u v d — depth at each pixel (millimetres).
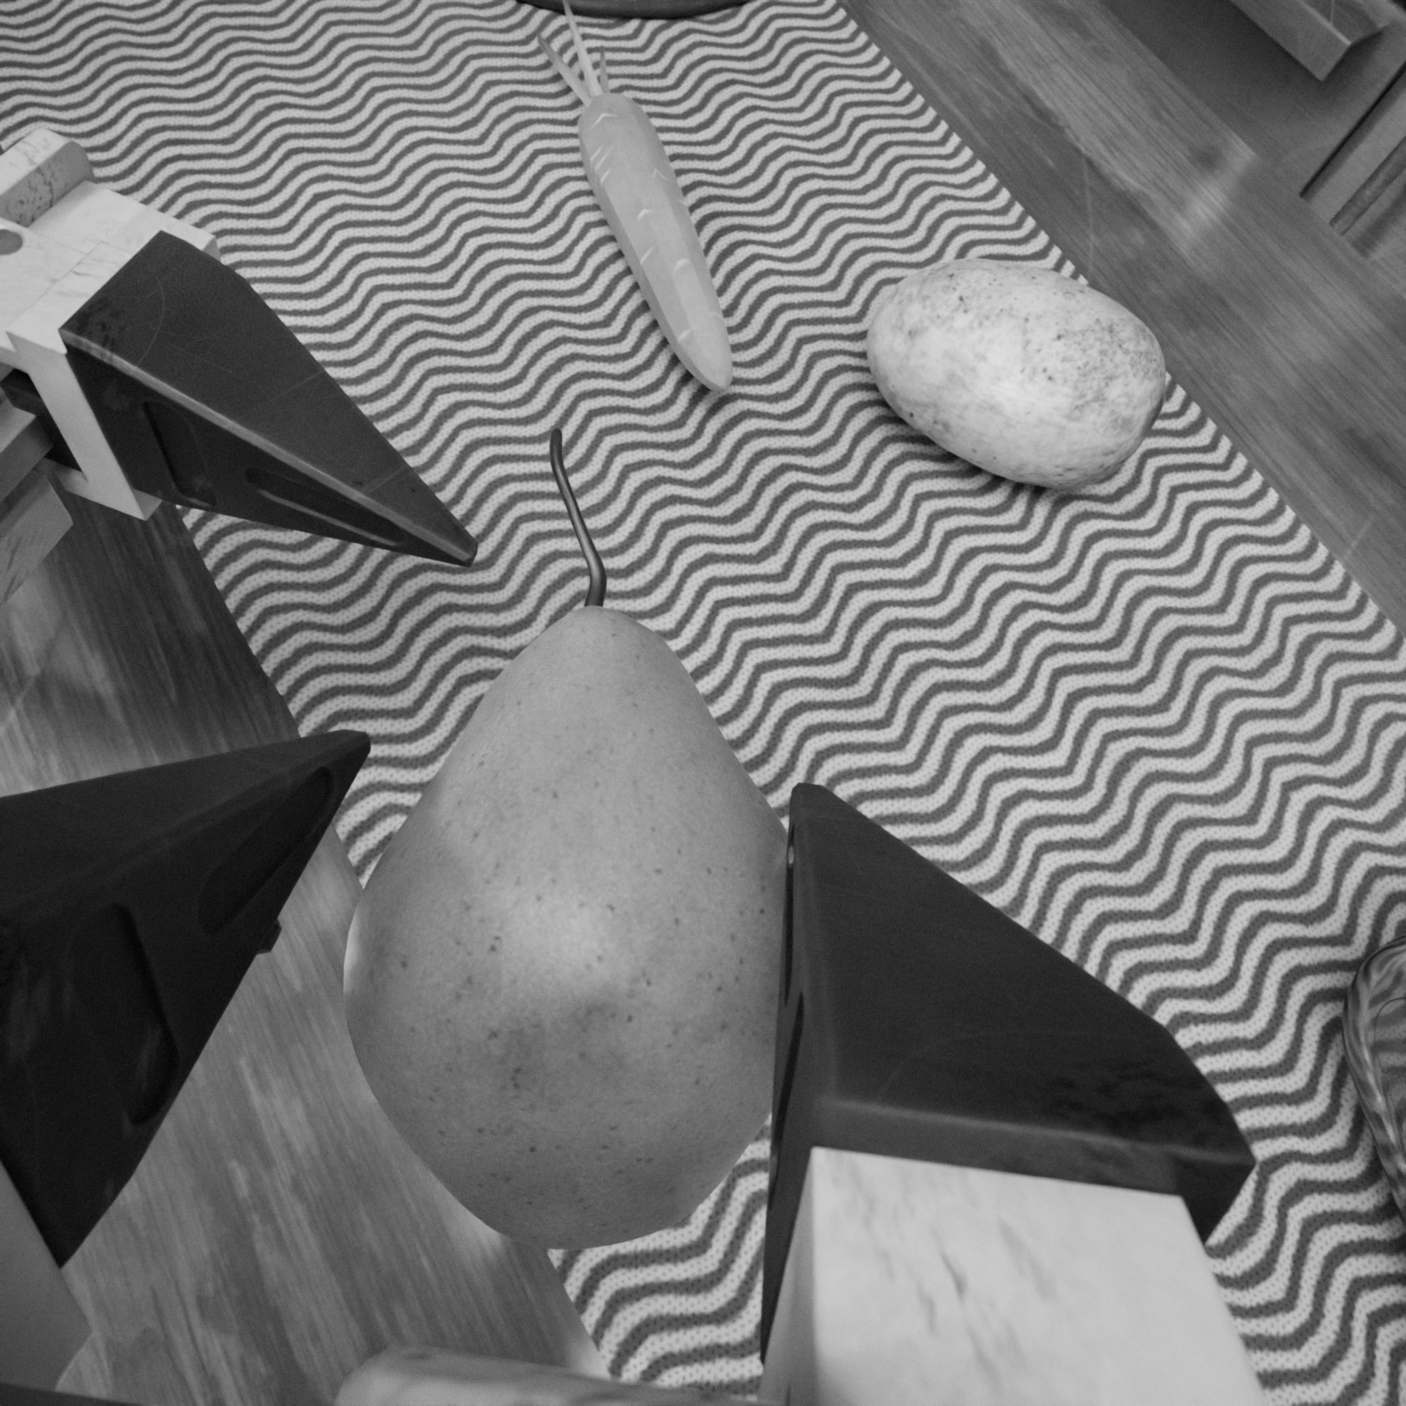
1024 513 291
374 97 337
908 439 299
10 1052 59
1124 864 255
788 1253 57
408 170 326
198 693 256
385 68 342
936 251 328
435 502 134
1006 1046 55
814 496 289
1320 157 562
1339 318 330
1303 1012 244
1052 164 347
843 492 291
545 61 348
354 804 248
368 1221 215
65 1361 69
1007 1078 52
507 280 311
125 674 257
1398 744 272
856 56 360
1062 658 275
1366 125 491
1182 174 350
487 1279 213
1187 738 269
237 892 86
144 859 71
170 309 120
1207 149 355
